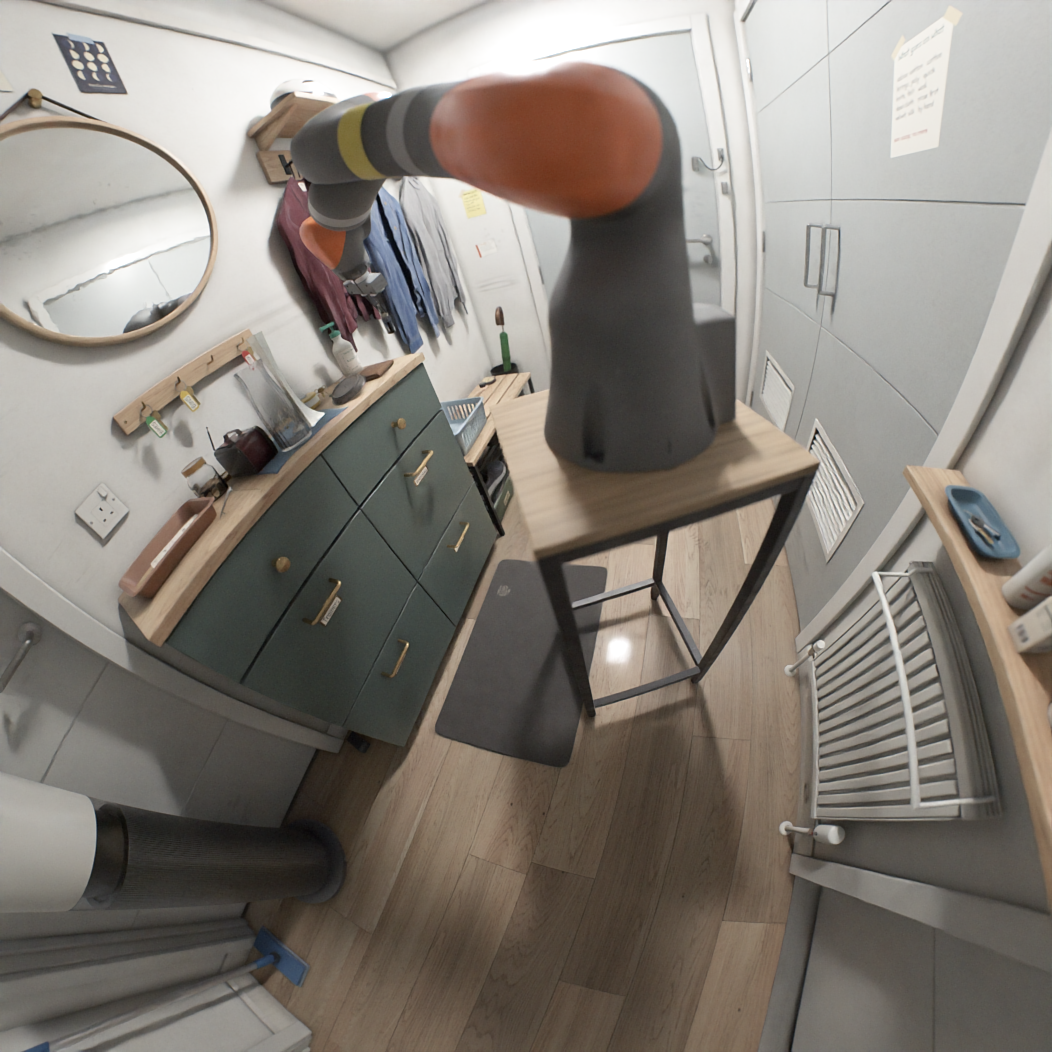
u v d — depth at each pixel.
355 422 0.761
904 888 0.173
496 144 0.173
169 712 0.602
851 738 0.450
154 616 0.397
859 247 0.445
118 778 0.428
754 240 1.060
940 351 0.311
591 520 0.357
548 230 1.341
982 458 0.257
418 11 0.465
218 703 0.670
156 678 0.532
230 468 0.639
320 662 0.692
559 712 1.000
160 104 0.248
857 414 0.635
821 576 0.836
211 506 0.545
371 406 0.803
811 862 0.416
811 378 0.879
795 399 1.033
